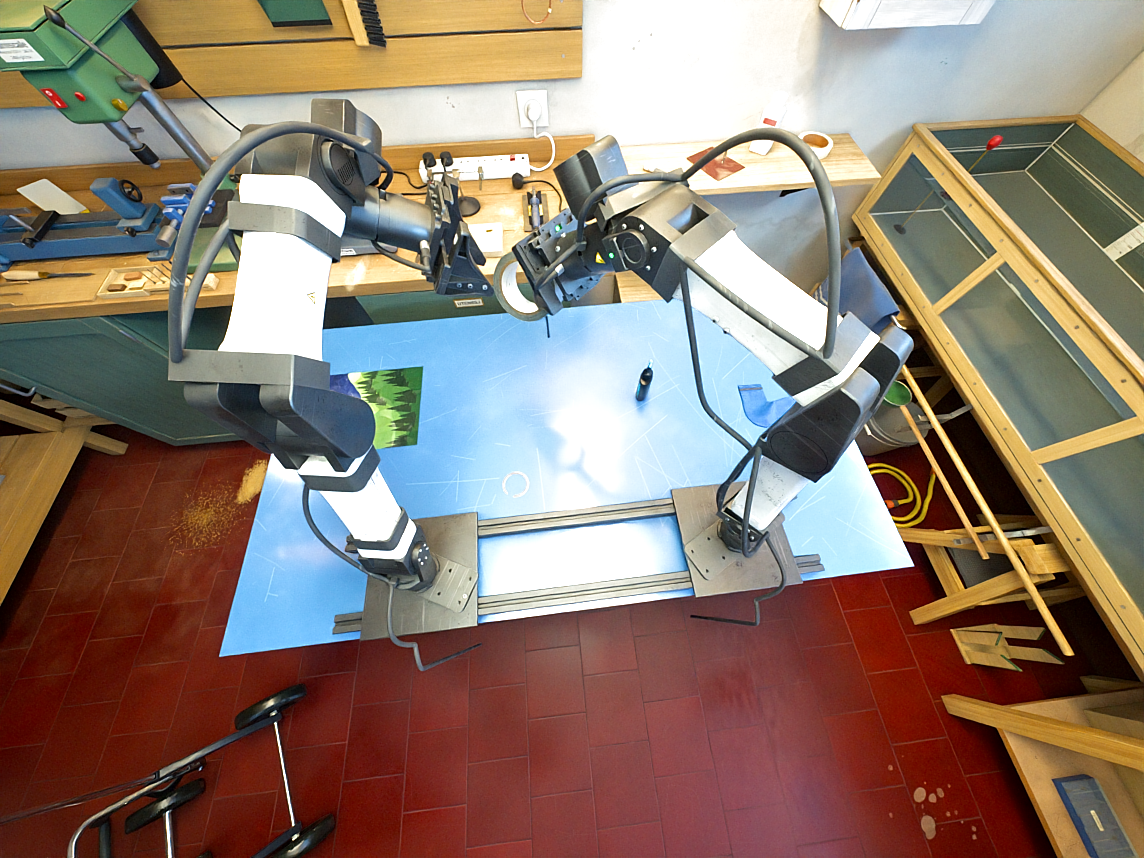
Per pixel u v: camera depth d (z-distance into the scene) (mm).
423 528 691
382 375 880
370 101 994
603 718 1243
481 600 644
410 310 1028
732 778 1176
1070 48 1050
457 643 1337
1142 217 1068
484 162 1086
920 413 1508
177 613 1377
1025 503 1456
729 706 1257
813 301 311
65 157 1033
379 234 429
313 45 874
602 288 1681
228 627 652
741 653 1324
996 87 1119
